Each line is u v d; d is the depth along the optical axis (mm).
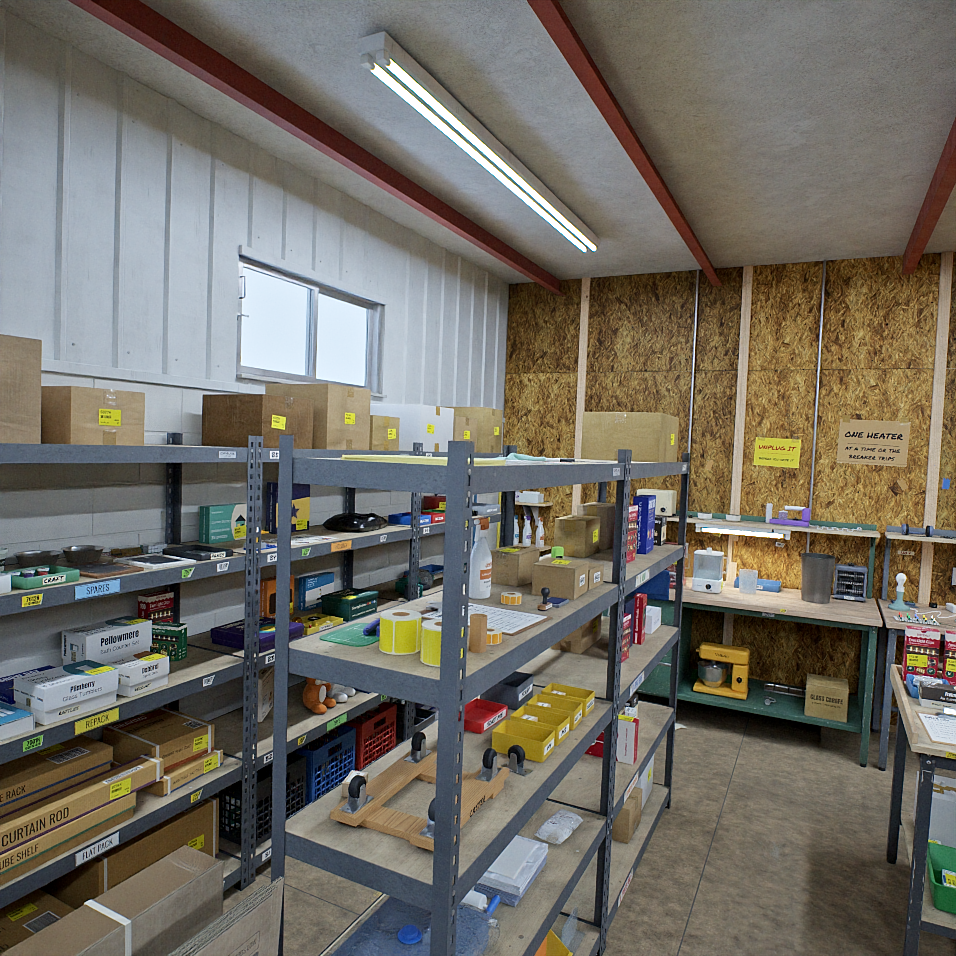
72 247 2496
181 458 2399
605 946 2522
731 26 2199
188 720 2742
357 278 4009
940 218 3841
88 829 2175
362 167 3248
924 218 3532
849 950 2539
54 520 2490
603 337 5494
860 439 4700
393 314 4357
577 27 2242
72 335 2517
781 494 4940
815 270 4798
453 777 1344
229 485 3225
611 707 2398
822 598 4404
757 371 4989
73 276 2507
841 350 4741
